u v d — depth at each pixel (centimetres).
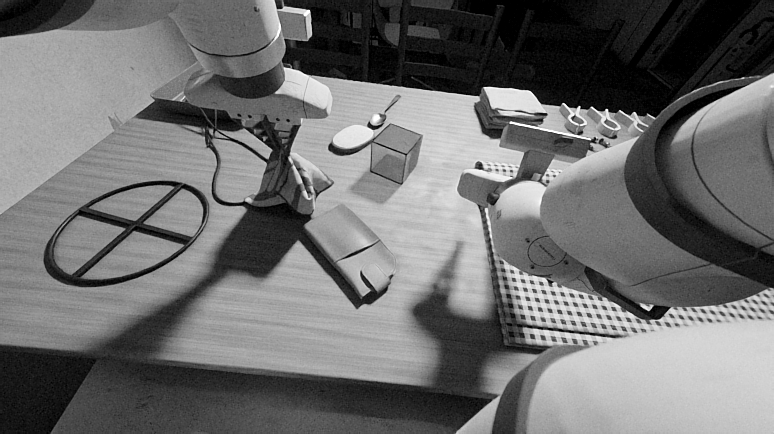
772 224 9.3
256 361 34.0
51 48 68.1
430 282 43.0
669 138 12.5
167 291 38.5
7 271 38.4
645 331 39.9
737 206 9.9
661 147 12.6
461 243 48.5
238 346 34.9
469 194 38.4
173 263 41.3
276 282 40.8
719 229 10.7
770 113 9.1
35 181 67.9
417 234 48.9
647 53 326.0
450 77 126.5
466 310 40.6
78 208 46.1
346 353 35.4
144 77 92.5
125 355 33.2
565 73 306.4
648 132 12.4
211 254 42.8
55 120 70.3
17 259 39.6
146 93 93.8
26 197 46.6
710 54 249.5
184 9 19.4
